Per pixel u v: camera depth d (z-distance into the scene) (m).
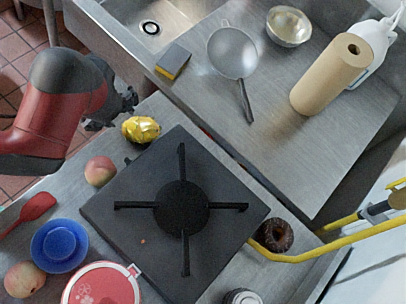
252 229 0.979
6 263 0.879
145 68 1.200
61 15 2.287
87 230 0.952
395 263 0.779
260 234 1.027
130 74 1.401
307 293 0.939
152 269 0.879
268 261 1.032
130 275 0.787
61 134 0.542
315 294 0.922
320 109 1.239
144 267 0.877
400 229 0.877
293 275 1.032
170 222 0.916
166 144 1.019
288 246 1.023
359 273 0.875
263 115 1.228
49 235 0.843
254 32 1.370
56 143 0.539
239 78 1.204
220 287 0.973
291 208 1.149
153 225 0.922
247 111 1.192
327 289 0.950
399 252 0.800
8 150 0.514
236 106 1.217
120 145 1.067
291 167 1.173
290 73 1.330
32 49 2.149
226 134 1.165
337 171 1.208
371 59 1.048
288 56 1.362
